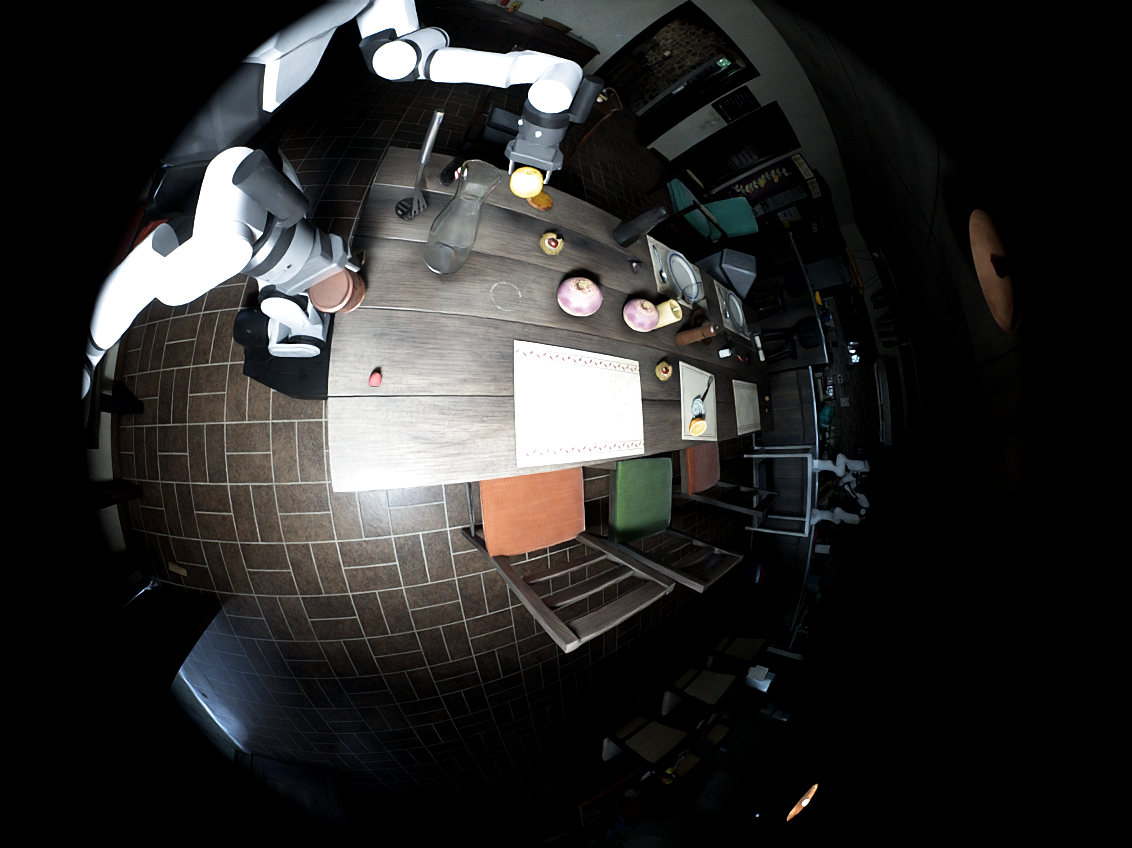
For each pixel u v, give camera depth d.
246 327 0.512
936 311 0.948
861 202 1.912
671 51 1.716
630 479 1.198
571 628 0.536
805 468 2.690
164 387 0.381
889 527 2.796
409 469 0.482
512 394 0.614
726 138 2.276
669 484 1.360
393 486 0.462
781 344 2.985
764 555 3.059
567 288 0.640
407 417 0.488
